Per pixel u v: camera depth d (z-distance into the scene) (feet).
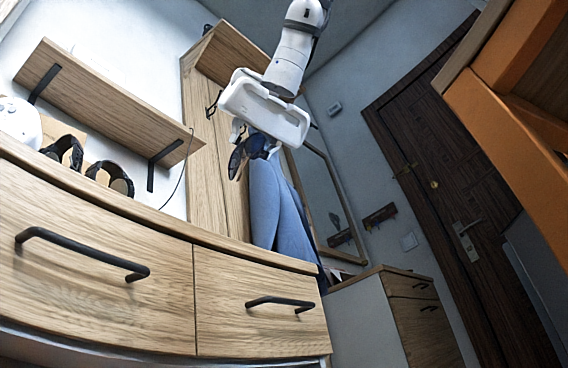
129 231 1.167
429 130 5.244
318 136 7.264
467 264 3.223
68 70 2.709
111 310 0.870
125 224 1.181
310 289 1.506
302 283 1.510
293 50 2.108
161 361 0.857
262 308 1.221
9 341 0.788
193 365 0.897
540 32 0.438
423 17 6.787
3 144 1.067
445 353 2.105
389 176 5.422
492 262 2.918
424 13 6.814
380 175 5.600
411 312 2.375
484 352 2.108
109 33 4.422
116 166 1.571
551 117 0.639
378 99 6.680
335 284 3.080
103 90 2.796
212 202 3.258
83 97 2.843
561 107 0.679
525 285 1.975
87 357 0.824
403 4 7.526
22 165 1.090
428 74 5.939
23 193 1.009
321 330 1.287
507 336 2.027
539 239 1.891
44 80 2.745
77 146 1.414
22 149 1.106
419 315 2.424
